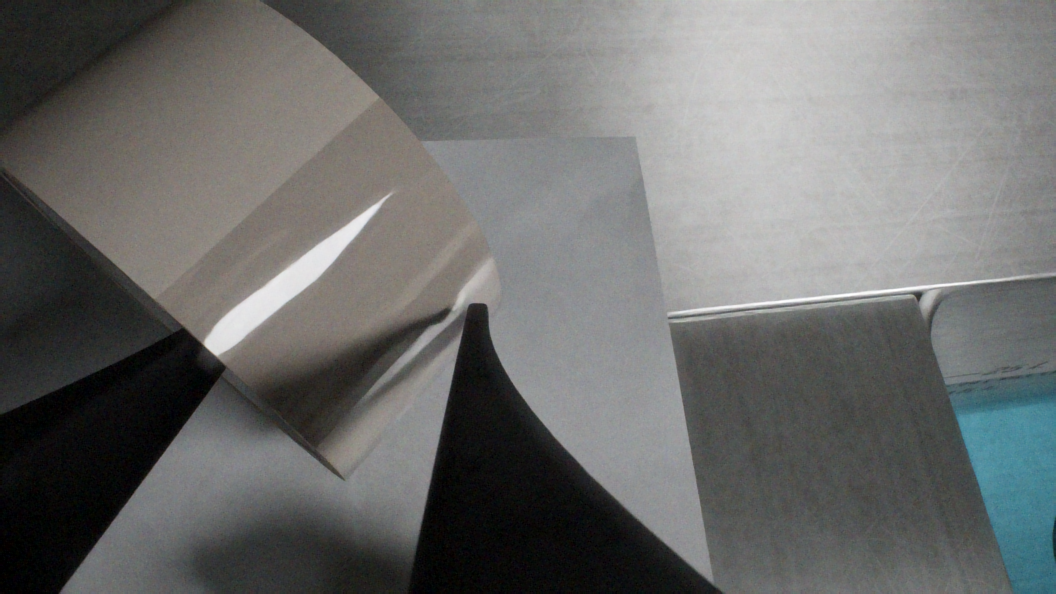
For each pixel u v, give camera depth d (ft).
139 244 0.367
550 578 0.201
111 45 0.445
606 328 0.711
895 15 0.904
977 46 0.903
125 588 0.584
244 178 0.389
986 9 0.927
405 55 0.797
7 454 0.272
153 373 0.364
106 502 0.320
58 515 0.286
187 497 0.613
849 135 0.831
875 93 0.857
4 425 0.295
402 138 0.424
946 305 0.838
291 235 0.394
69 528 0.293
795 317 0.743
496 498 0.241
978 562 0.679
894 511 0.686
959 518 0.691
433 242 0.443
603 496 0.245
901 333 0.752
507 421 0.300
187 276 0.372
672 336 0.720
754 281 0.752
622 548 0.214
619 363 0.700
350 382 0.430
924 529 0.683
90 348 0.646
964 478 0.706
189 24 0.427
